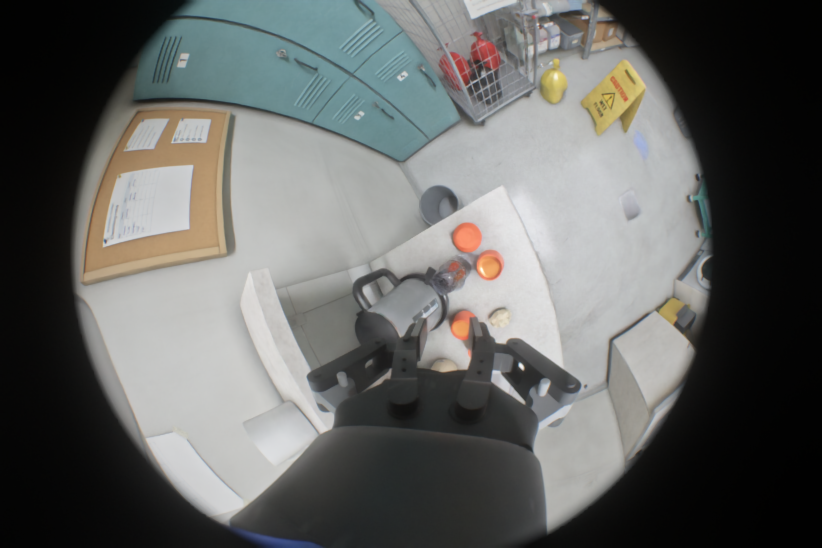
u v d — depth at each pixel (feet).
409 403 0.167
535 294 1.145
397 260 1.826
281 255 1.339
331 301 1.490
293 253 1.436
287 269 1.335
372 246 2.297
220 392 0.547
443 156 4.172
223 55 0.541
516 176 3.298
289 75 1.313
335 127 2.562
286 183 1.644
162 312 0.449
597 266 2.369
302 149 2.024
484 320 1.407
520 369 0.265
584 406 1.800
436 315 1.421
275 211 1.438
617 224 1.923
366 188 2.798
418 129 3.535
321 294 1.446
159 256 0.492
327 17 0.759
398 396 0.180
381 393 0.216
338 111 2.263
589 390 2.096
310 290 1.383
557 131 2.453
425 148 4.391
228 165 1.145
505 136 3.229
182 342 0.500
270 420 0.462
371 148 3.730
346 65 1.531
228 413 0.503
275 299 0.575
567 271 2.863
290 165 1.771
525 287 1.191
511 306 1.266
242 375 0.723
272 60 0.995
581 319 2.626
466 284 1.472
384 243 2.521
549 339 1.070
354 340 1.475
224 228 1.009
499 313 1.247
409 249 1.736
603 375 1.911
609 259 2.144
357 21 0.928
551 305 1.069
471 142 3.717
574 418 1.744
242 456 0.359
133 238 0.318
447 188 3.404
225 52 0.525
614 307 2.015
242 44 0.577
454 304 1.551
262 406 0.700
